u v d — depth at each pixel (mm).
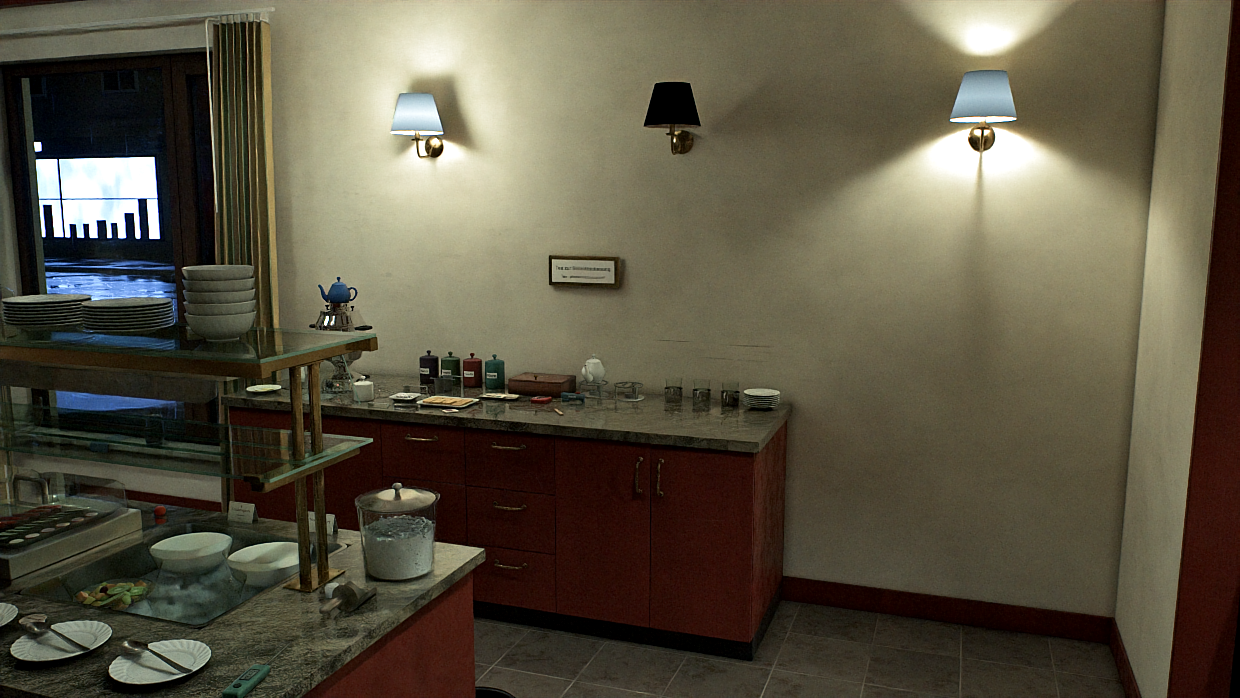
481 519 3941
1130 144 3569
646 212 4231
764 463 3709
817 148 3950
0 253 5590
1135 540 3484
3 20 5310
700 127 4098
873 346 3988
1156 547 3120
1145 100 3532
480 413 3943
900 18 3773
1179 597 2709
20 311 2265
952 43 3723
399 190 4626
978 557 3968
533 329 4494
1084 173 3634
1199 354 2699
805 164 3975
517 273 4481
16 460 5766
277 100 4784
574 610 3857
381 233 4693
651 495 3674
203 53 5049
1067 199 3667
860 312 3986
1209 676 2711
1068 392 3763
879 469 4052
